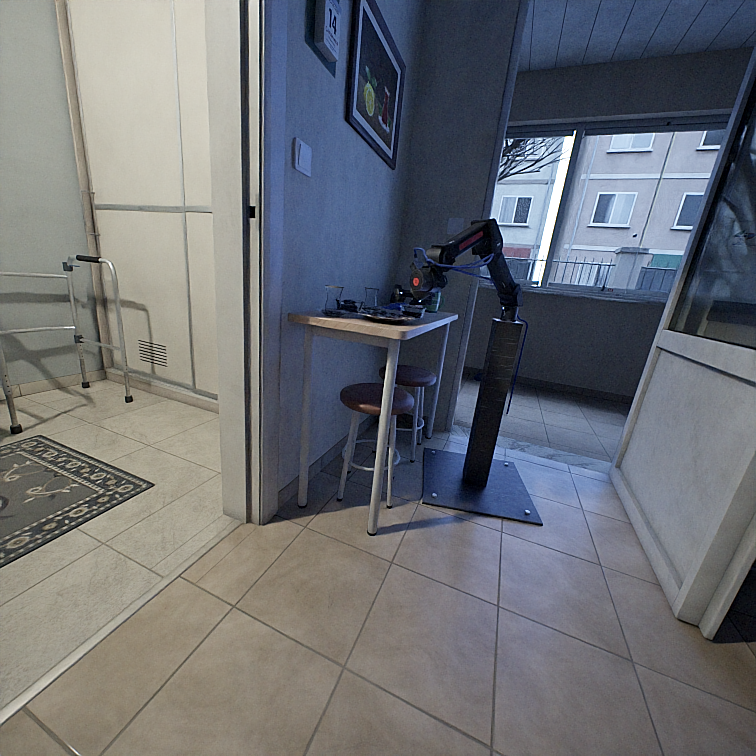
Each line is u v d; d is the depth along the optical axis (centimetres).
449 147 171.4
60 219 196.1
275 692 70.7
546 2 217.6
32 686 67.2
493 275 123.2
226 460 112.4
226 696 69.2
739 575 85.1
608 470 180.7
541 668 80.7
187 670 72.8
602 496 156.3
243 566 99.6
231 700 68.6
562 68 276.3
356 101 118.8
